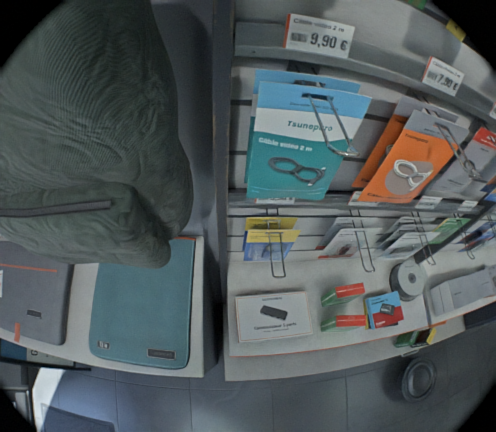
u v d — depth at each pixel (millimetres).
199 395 1201
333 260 778
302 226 577
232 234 597
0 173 153
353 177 425
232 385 1246
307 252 715
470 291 638
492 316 828
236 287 719
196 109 327
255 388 1245
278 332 618
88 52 88
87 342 495
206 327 687
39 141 131
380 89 261
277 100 219
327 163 288
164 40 227
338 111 228
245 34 188
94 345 484
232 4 148
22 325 447
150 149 192
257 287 723
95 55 93
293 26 179
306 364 957
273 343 650
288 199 431
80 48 83
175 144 226
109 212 200
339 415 1163
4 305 458
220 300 1332
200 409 1159
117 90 126
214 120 264
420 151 259
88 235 211
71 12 63
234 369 934
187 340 523
